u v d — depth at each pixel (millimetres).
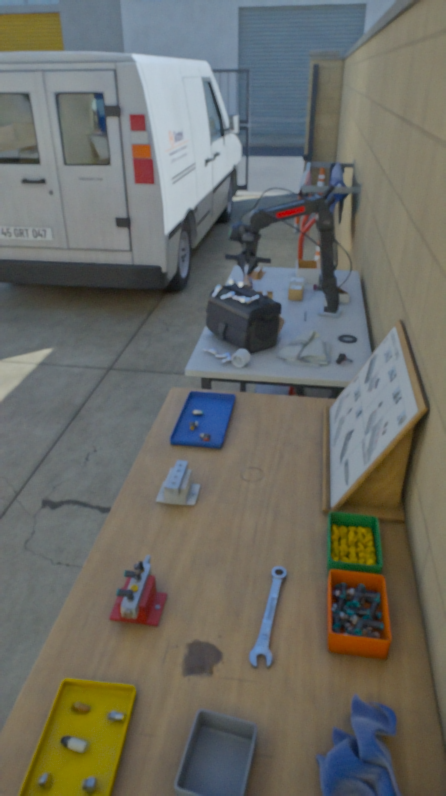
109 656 930
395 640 951
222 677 896
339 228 5586
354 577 1022
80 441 3017
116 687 869
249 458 1406
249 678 894
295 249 6281
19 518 2496
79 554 2305
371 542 1115
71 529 2432
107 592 1045
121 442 3006
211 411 1598
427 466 1043
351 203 3948
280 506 1249
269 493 1288
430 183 1215
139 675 900
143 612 965
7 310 4719
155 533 1178
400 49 1895
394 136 1879
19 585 2167
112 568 1096
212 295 1960
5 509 2549
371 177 2591
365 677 893
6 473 2780
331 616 991
